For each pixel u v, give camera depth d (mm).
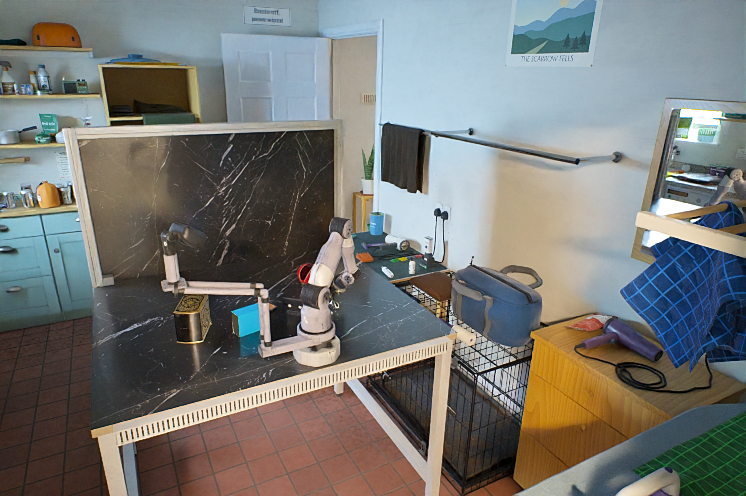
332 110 4305
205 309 1680
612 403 1653
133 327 1725
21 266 3286
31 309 3390
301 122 2203
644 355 1750
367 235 3571
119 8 3519
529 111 2287
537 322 2108
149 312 1832
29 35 3334
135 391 1386
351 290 2045
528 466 2073
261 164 2221
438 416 1841
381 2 3277
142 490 2158
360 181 4876
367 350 1609
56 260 3366
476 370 2849
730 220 959
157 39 3688
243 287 1382
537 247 2367
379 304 1927
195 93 3557
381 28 3292
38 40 3194
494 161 2543
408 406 2647
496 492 2181
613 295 2034
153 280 2106
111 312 1827
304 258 2381
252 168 2208
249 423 2577
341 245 1546
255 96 3977
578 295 2192
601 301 2090
